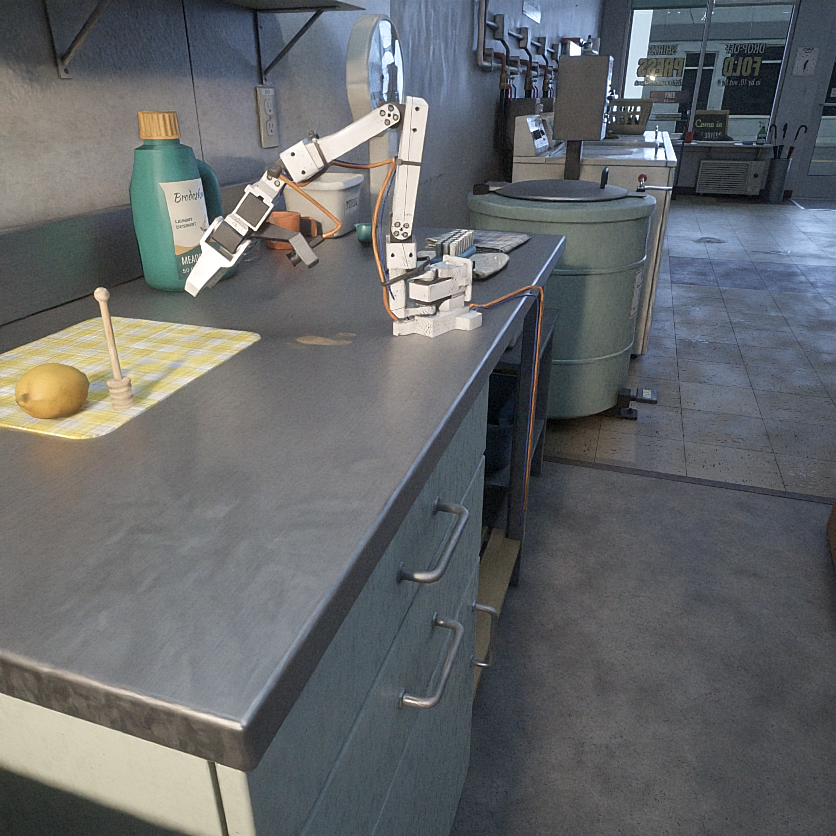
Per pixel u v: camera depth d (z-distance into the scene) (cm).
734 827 116.9
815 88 780.2
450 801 102.3
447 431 60.3
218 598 38.1
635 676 147.4
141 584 39.2
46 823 43.2
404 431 57.1
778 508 207.4
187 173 93.1
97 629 35.9
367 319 85.8
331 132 166.1
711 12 787.1
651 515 204.0
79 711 34.1
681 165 856.0
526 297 96.5
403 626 61.3
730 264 508.1
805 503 209.9
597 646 155.4
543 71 457.3
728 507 207.9
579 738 133.1
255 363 71.7
